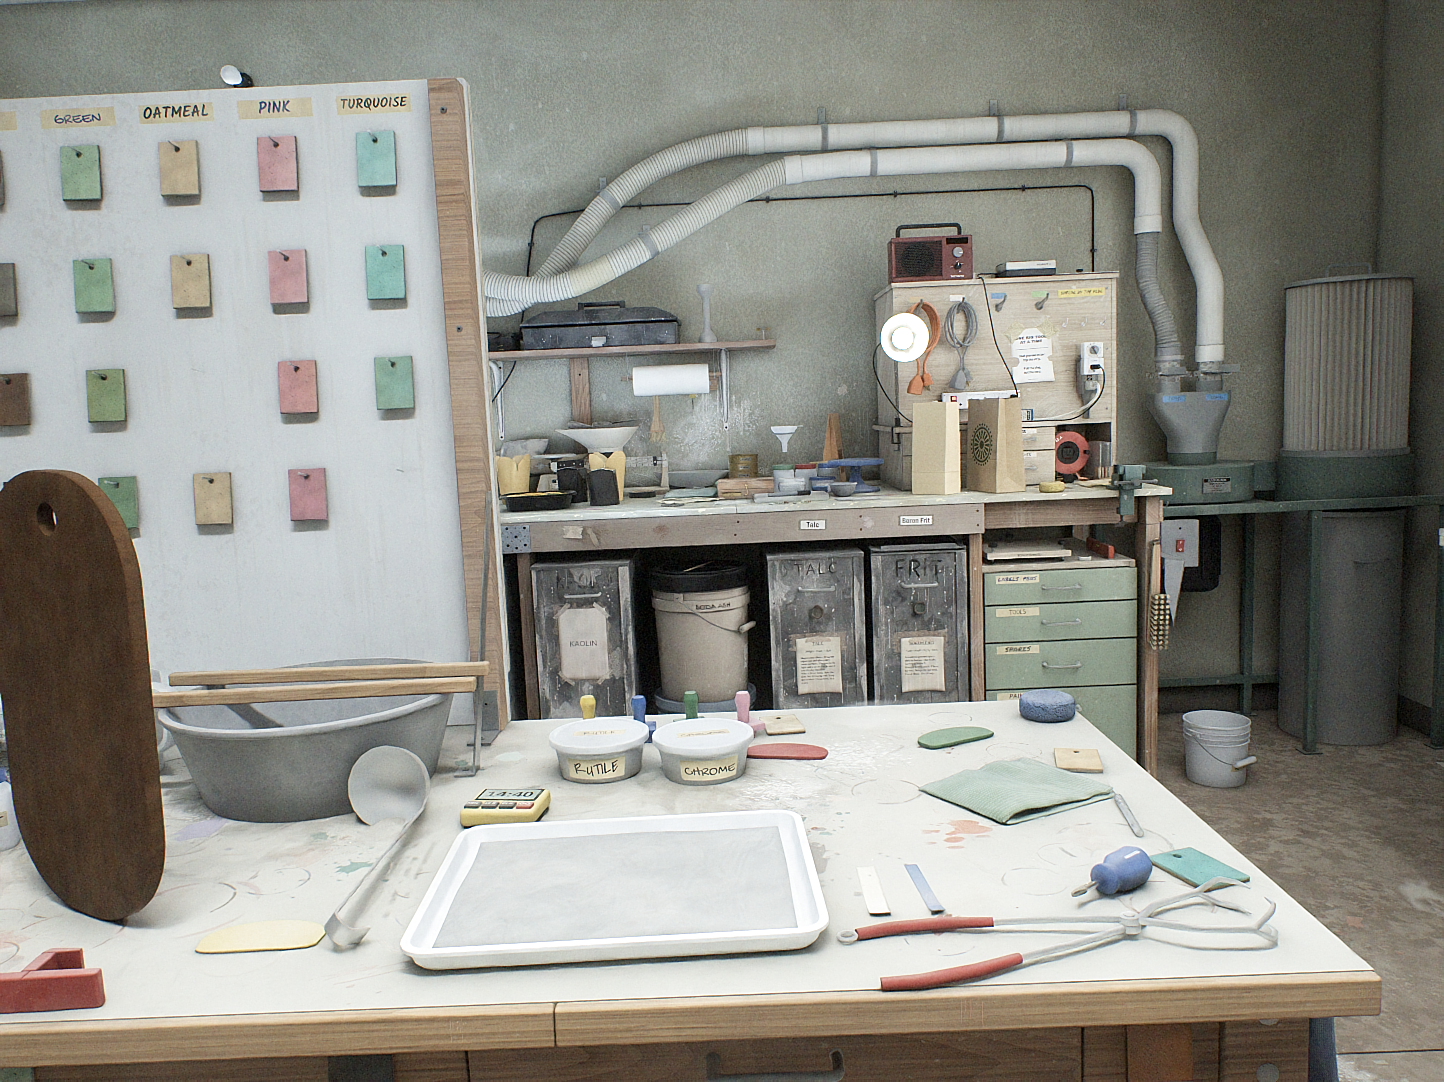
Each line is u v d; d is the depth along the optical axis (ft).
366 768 3.911
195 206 4.724
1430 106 11.578
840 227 12.624
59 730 3.142
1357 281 11.288
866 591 10.953
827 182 12.561
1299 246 12.629
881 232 12.629
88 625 2.997
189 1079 2.791
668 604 10.438
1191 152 12.169
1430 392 11.780
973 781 3.861
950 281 11.310
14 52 12.418
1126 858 3.051
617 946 2.759
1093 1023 2.587
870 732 4.644
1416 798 10.300
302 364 4.784
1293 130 12.467
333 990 2.723
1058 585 10.662
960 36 12.354
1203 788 10.796
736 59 12.395
